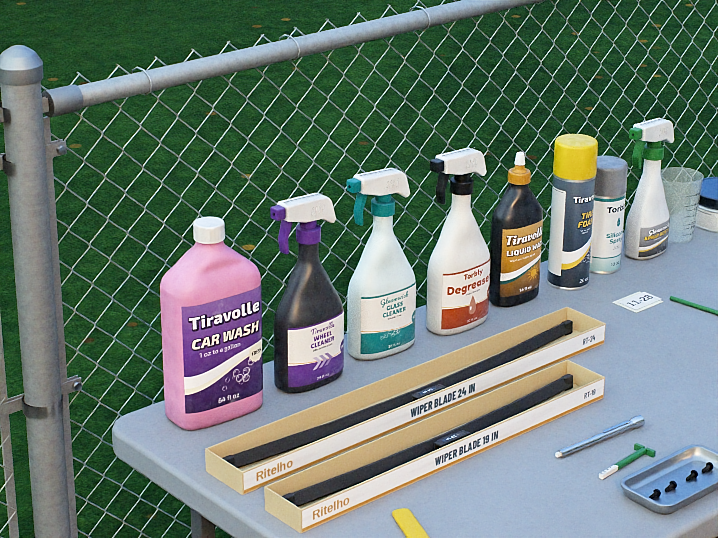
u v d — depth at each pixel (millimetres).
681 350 2426
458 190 2400
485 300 2486
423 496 2054
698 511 2027
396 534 1975
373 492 2037
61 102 2592
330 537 1968
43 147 2584
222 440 2175
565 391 2303
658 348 2431
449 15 3087
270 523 1995
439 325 2453
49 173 2672
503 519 2007
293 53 2871
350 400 2236
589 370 2295
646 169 2688
